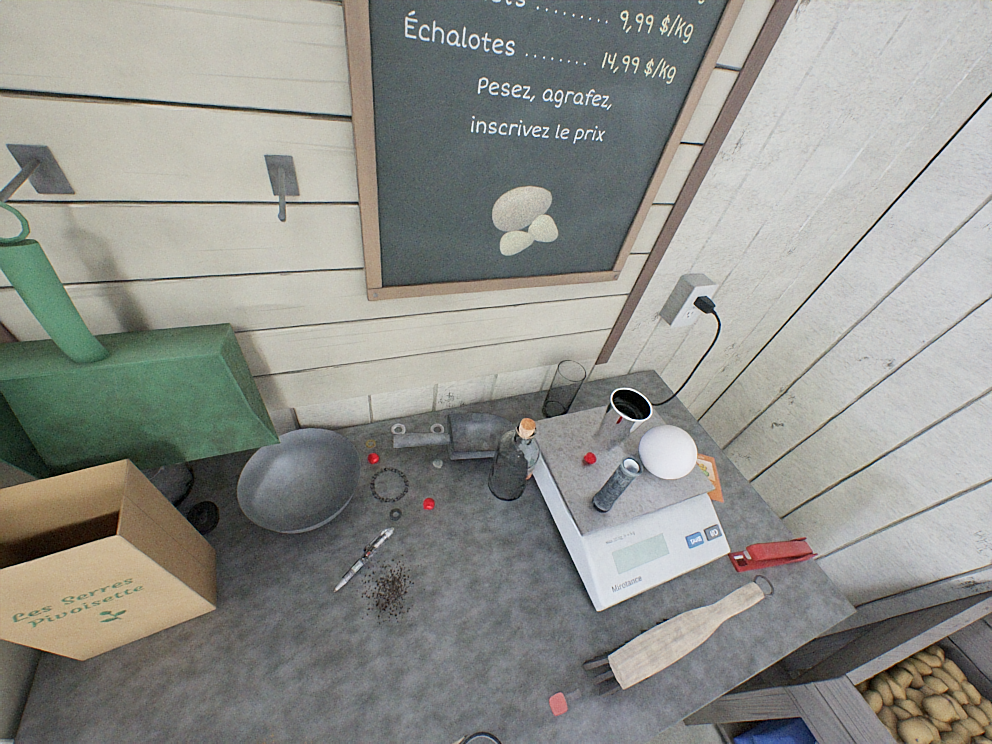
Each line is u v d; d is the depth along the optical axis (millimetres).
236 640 551
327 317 599
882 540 1071
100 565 393
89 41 326
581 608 651
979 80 754
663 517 700
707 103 565
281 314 568
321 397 717
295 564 628
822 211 877
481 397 951
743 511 832
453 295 654
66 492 422
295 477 723
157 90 360
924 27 625
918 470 980
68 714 477
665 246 741
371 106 411
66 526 455
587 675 589
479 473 793
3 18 303
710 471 886
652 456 702
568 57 448
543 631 619
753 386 1347
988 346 845
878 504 1067
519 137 493
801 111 658
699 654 632
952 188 859
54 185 380
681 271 854
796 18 541
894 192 922
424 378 779
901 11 590
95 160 379
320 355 646
